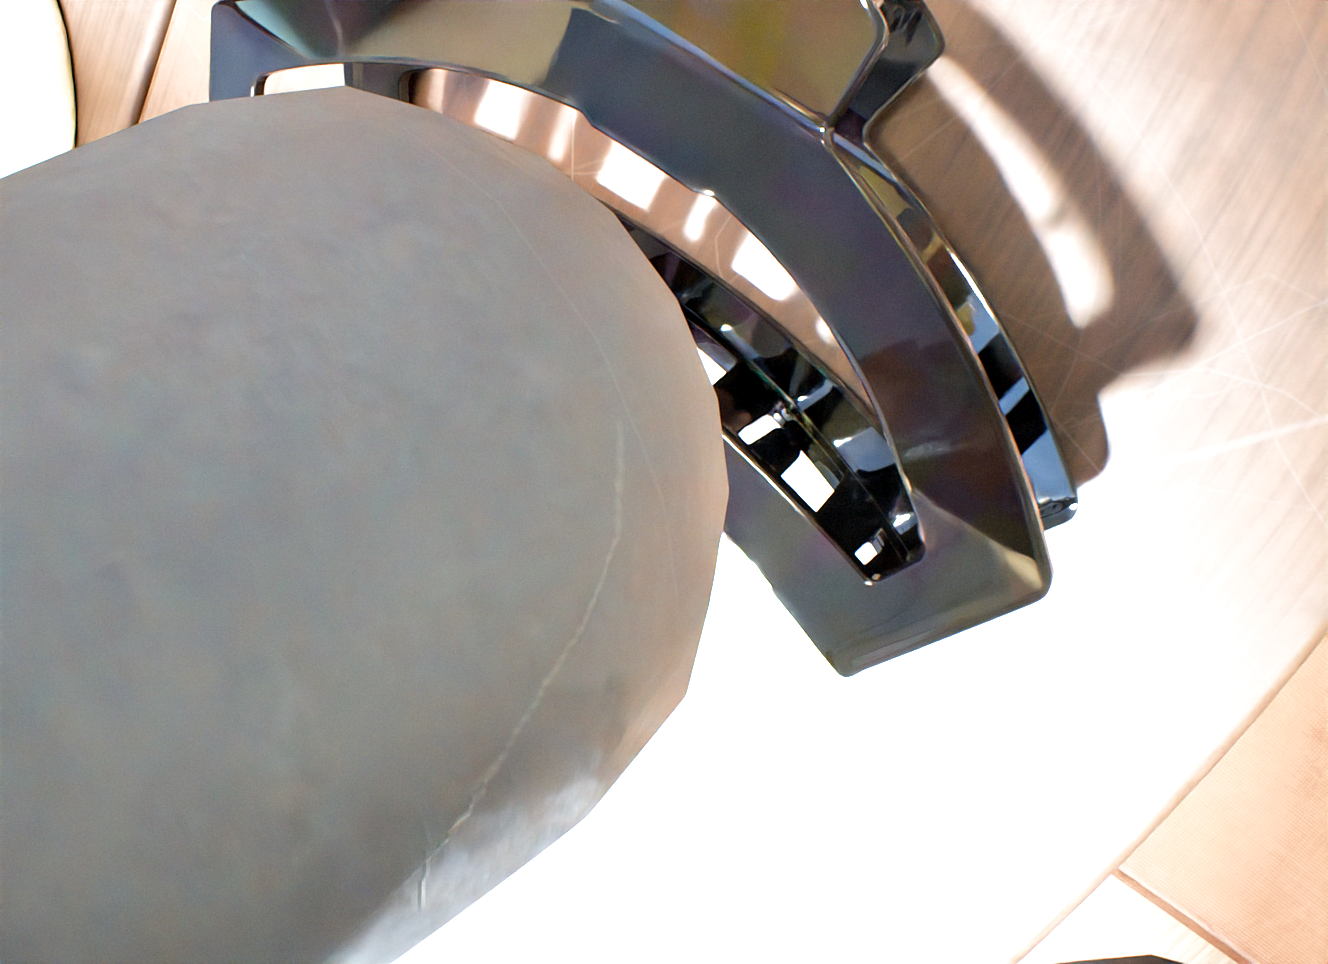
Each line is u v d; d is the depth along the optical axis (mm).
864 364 110
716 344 148
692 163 117
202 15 182
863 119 122
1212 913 373
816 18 104
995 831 146
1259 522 118
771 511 116
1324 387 110
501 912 198
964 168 128
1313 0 99
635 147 119
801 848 163
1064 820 140
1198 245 115
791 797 162
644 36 119
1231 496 120
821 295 112
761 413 143
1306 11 100
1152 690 130
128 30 192
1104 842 138
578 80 121
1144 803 134
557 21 123
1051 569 105
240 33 139
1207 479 121
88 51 198
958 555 108
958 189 129
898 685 149
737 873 170
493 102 160
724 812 169
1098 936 429
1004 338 122
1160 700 130
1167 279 118
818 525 114
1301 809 343
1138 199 118
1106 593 131
